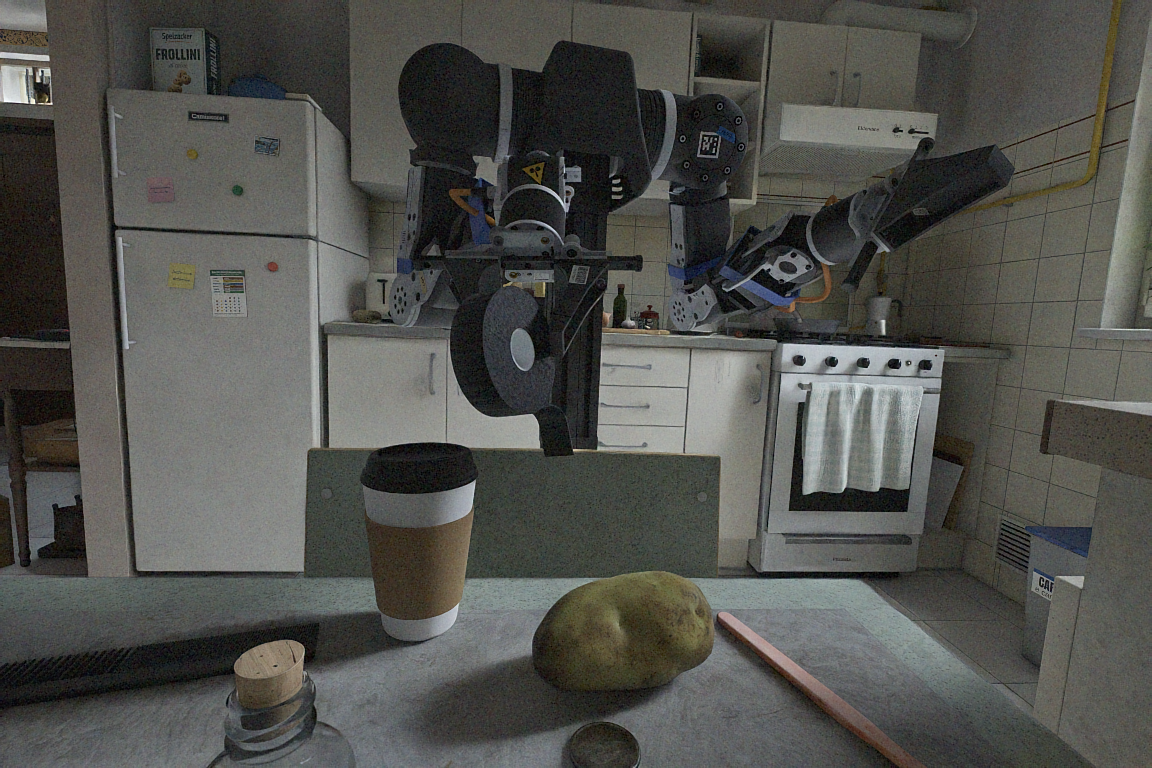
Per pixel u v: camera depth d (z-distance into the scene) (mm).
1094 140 1629
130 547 1770
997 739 249
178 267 1657
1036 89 1871
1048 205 1807
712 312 691
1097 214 1649
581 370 639
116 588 349
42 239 3729
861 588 390
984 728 255
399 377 1798
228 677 267
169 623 310
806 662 298
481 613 334
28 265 3743
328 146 1792
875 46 2024
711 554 504
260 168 1640
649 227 2372
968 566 2088
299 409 1740
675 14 1956
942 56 2314
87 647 286
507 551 506
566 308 364
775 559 1928
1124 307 1634
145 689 257
